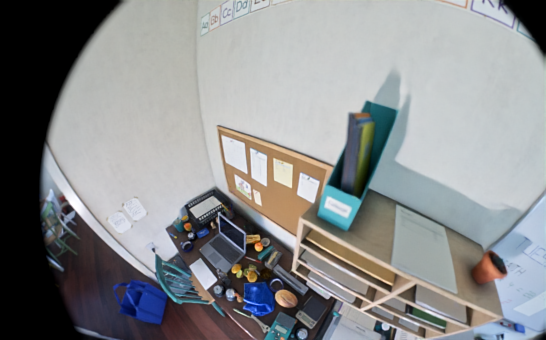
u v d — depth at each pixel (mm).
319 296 876
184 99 779
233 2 378
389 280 359
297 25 364
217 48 567
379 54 318
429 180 420
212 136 996
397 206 489
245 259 995
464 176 347
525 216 241
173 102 723
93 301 589
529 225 236
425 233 397
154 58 469
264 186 900
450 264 308
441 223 453
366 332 662
